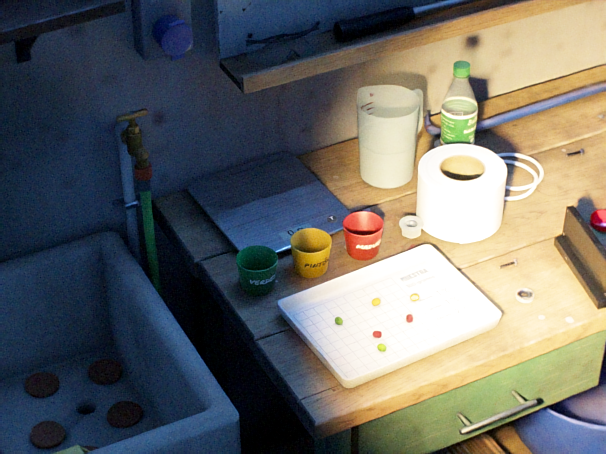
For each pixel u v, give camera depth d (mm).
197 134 2593
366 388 2202
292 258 2457
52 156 2471
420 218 2504
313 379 2220
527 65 2883
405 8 2553
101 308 2631
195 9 2438
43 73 2367
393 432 2323
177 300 2799
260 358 2286
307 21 2526
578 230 2393
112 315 2625
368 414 2187
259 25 2482
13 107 2377
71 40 2357
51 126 2435
